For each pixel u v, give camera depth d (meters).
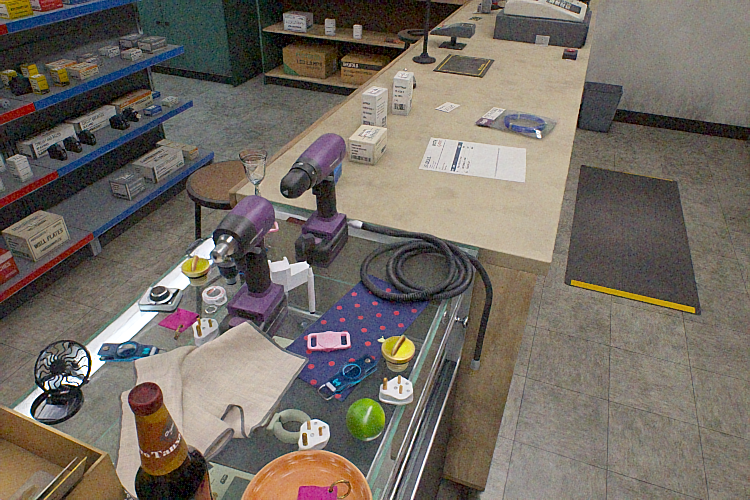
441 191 1.339
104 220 2.684
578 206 3.184
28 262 2.387
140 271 2.580
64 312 2.332
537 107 1.845
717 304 2.487
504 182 1.387
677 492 1.717
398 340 0.836
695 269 2.707
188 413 0.758
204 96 4.570
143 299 0.952
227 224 0.766
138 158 3.260
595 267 2.678
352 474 0.682
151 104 3.135
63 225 2.483
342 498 0.665
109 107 2.870
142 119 2.952
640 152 3.855
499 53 2.394
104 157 3.030
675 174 3.579
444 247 1.077
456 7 4.292
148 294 0.963
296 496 0.668
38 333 2.224
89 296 2.422
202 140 3.834
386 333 0.920
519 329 1.225
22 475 0.687
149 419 0.463
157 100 3.197
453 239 1.165
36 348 2.155
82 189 2.933
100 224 2.653
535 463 1.789
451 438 1.517
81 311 2.340
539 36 2.521
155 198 3.000
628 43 4.017
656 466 1.791
